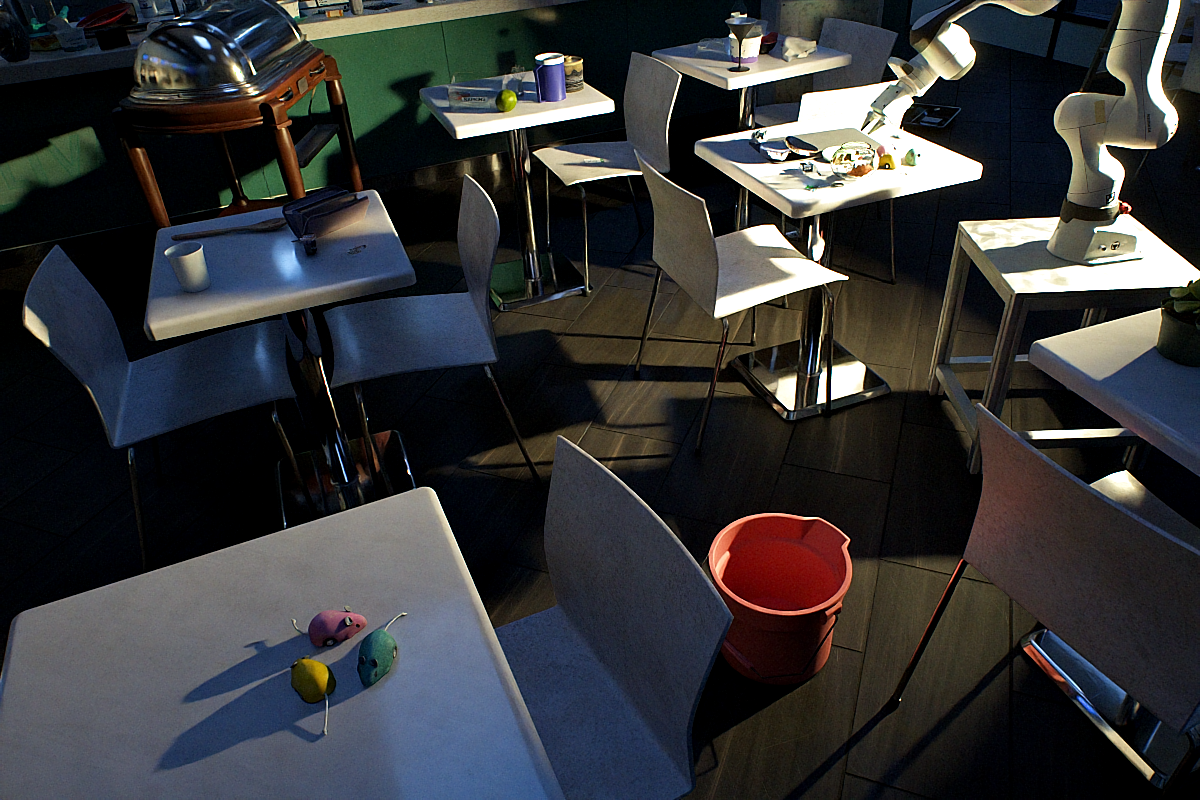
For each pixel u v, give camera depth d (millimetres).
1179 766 1276
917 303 3186
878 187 2160
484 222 2217
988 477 1423
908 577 2084
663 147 3263
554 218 4061
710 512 2317
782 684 1840
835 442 2534
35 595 2211
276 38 3128
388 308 2429
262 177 4183
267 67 3010
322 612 1053
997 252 2205
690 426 2644
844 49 3669
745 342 3030
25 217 3861
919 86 2245
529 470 2511
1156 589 1168
